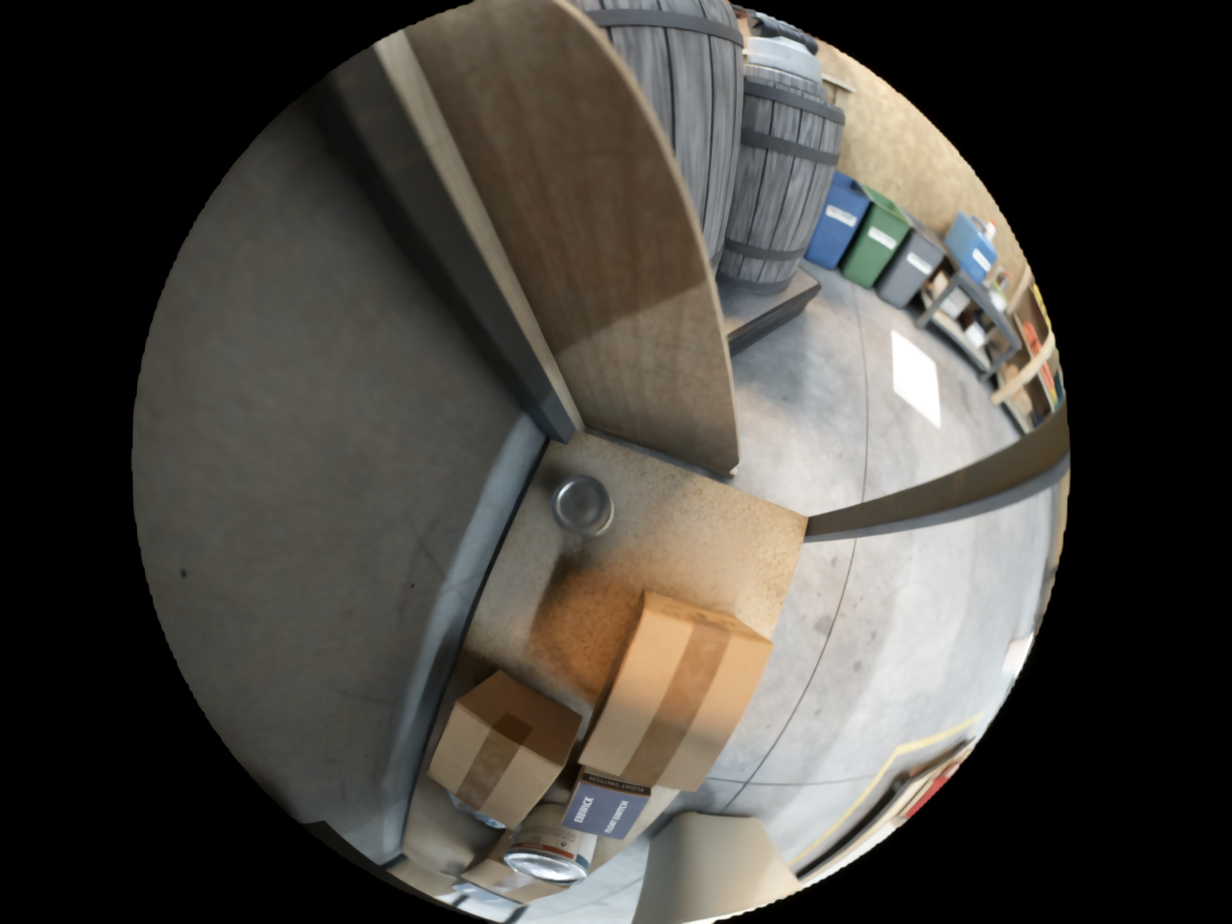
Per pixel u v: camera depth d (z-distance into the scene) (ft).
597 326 1.191
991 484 0.271
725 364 1.064
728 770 1.412
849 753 1.125
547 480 1.710
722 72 0.334
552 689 1.319
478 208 0.685
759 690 1.655
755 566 1.382
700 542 1.474
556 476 1.709
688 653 0.867
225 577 0.250
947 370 2.096
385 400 0.712
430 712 1.345
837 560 1.867
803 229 1.433
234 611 0.257
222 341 0.192
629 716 0.814
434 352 0.827
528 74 0.244
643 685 0.851
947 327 1.885
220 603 0.213
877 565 1.756
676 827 1.097
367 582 0.791
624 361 1.370
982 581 1.178
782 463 2.208
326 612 0.608
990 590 1.049
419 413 0.863
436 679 1.369
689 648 0.873
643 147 0.416
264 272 0.228
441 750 0.827
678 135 0.633
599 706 0.964
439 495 1.091
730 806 1.219
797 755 1.312
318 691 0.517
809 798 1.004
